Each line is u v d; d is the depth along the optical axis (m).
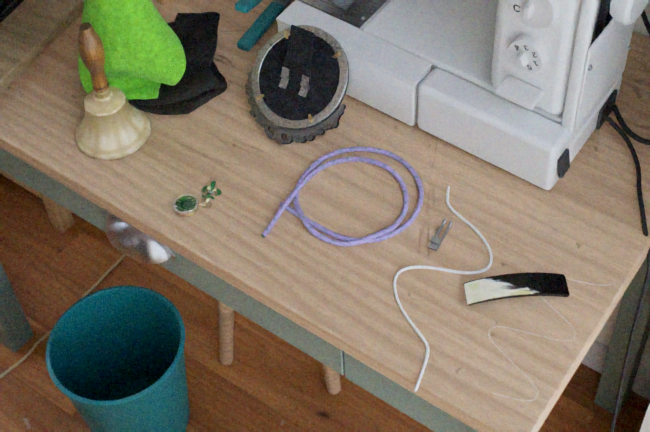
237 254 1.124
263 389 1.853
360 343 1.056
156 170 1.197
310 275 1.107
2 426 1.806
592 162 1.208
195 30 1.334
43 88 1.279
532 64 1.090
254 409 1.828
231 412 1.824
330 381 1.816
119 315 1.742
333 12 1.254
